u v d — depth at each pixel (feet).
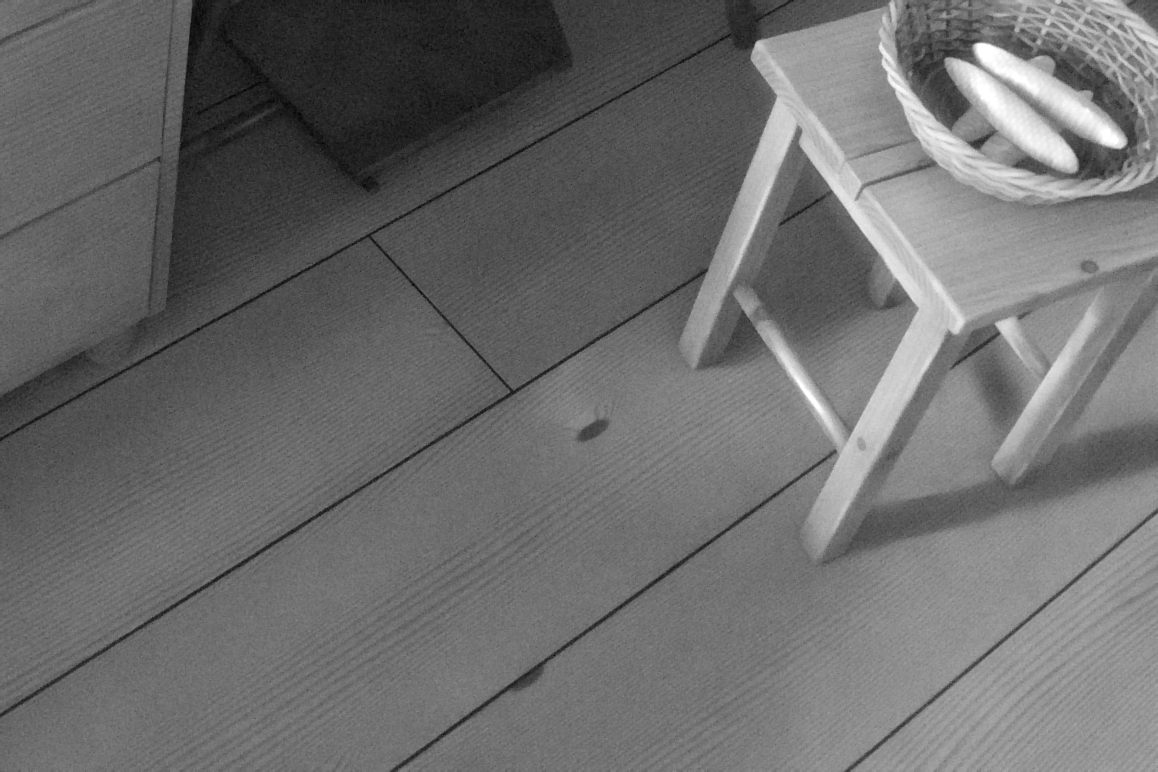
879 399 5.965
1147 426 7.053
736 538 6.561
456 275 7.135
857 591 6.484
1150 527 6.776
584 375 6.916
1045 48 6.005
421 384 6.812
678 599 6.389
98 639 6.069
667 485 6.663
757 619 6.375
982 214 5.631
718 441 6.802
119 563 6.243
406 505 6.498
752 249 6.495
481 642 6.211
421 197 7.353
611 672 6.196
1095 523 6.762
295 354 6.833
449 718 6.034
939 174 5.712
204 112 7.500
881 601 6.470
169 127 5.890
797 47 5.983
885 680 6.287
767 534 6.585
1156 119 5.705
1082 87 5.965
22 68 5.241
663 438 6.784
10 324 6.008
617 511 6.575
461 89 7.400
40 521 6.307
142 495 6.409
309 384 6.760
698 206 7.479
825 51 5.986
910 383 5.803
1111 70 5.903
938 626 6.434
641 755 6.029
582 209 7.404
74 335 6.286
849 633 6.381
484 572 6.371
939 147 5.592
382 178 7.391
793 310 7.209
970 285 5.456
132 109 5.684
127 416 6.595
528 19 7.679
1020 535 6.696
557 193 7.441
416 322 6.980
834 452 6.832
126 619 6.122
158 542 6.306
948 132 5.482
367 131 7.212
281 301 6.972
